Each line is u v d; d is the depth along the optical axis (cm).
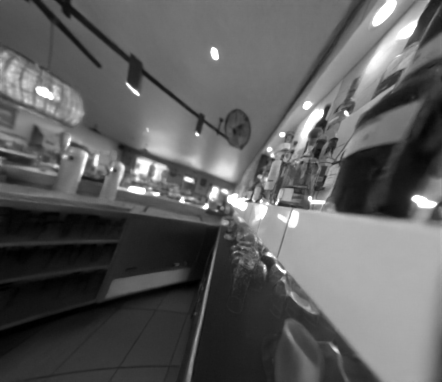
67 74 237.7
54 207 75.6
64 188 91.9
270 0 81.0
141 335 91.3
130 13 113.7
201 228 131.3
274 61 103.5
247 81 123.7
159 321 101.0
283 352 12.9
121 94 226.8
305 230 17.2
